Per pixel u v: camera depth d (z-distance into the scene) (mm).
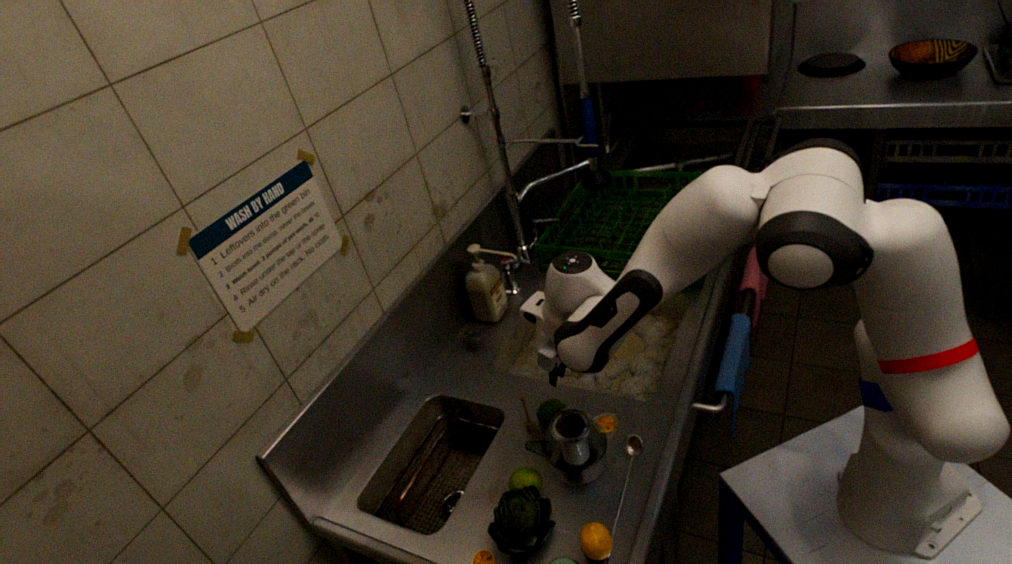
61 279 805
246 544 1132
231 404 1067
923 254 651
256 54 1035
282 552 1216
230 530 1095
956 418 719
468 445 1588
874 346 775
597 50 1898
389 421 1449
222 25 973
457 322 1680
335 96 1209
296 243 1156
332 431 1274
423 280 1511
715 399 1400
